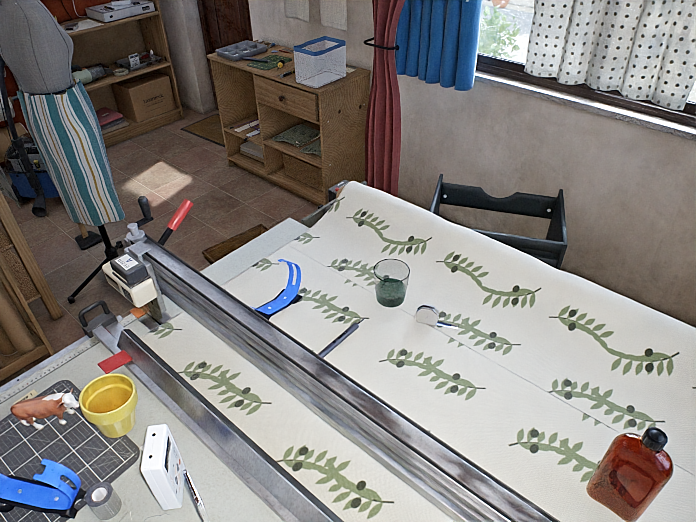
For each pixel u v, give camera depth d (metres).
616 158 2.262
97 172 2.204
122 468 0.948
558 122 2.360
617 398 1.057
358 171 3.237
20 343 2.158
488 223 2.922
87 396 0.980
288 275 1.372
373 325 1.227
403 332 1.208
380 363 1.138
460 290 1.304
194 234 3.019
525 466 0.943
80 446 0.984
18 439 0.995
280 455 0.968
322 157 2.923
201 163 3.693
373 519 0.874
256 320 1.014
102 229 2.533
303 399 0.994
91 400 0.988
